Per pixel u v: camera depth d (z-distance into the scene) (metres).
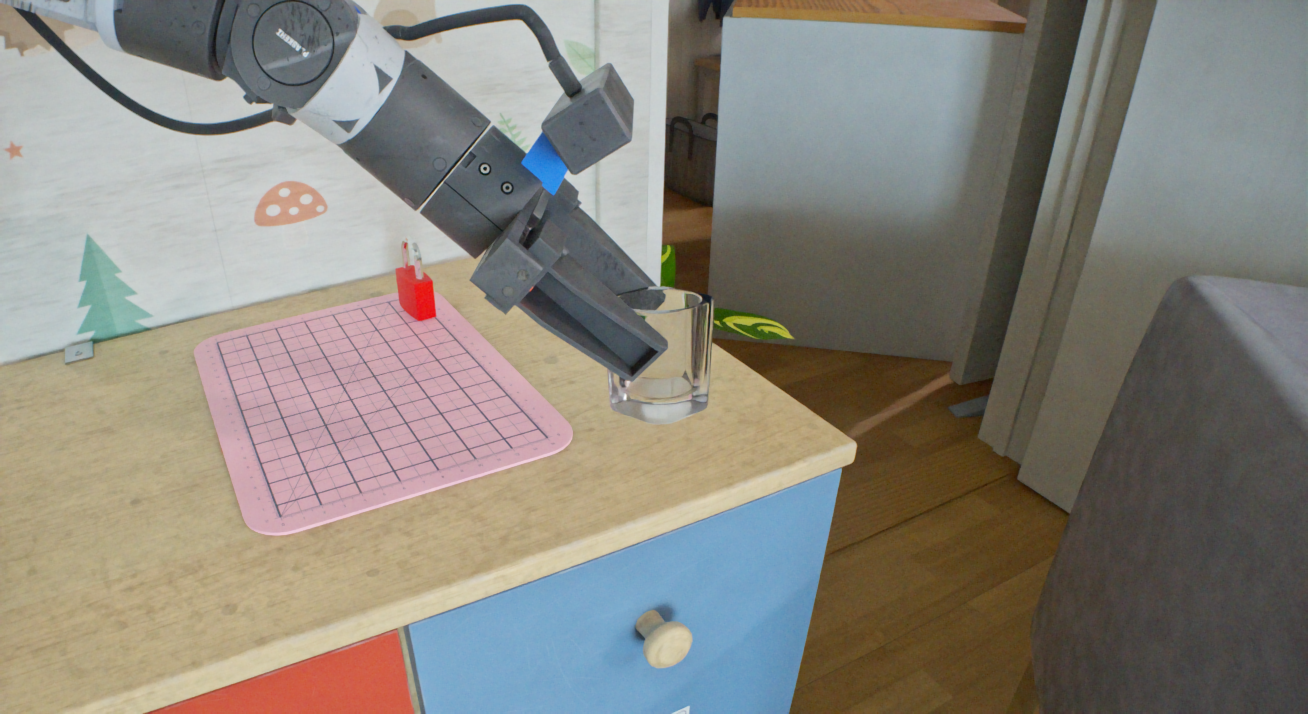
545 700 0.552
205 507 0.519
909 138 1.758
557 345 0.687
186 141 0.688
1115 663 0.625
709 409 0.602
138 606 0.446
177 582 0.462
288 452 0.564
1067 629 0.753
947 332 1.978
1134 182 1.233
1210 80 1.088
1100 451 0.745
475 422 0.590
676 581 0.552
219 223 0.736
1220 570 0.493
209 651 0.419
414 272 0.725
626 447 0.565
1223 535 0.498
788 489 0.559
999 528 1.498
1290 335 0.601
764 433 0.575
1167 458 0.599
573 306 0.414
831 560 1.444
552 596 0.504
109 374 0.669
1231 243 1.128
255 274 0.774
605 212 0.902
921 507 1.549
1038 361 1.551
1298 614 0.407
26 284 0.682
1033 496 1.573
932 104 1.708
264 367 0.665
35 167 0.642
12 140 0.624
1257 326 0.574
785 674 0.684
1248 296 0.622
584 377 0.643
